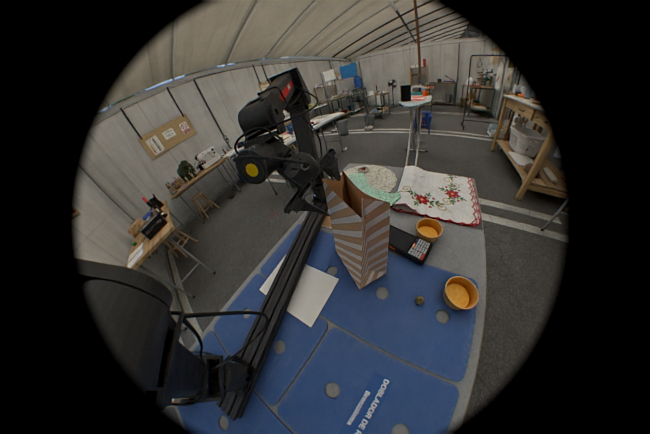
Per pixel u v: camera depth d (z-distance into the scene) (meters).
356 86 5.974
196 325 1.101
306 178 0.230
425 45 3.669
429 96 1.519
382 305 0.314
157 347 0.052
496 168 1.459
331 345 0.282
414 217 0.463
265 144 0.237
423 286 0.312
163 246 2.322
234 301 0.415
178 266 1.804
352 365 0.243
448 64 3.721
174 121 1.982
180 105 1.968
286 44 2.670
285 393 0.227
